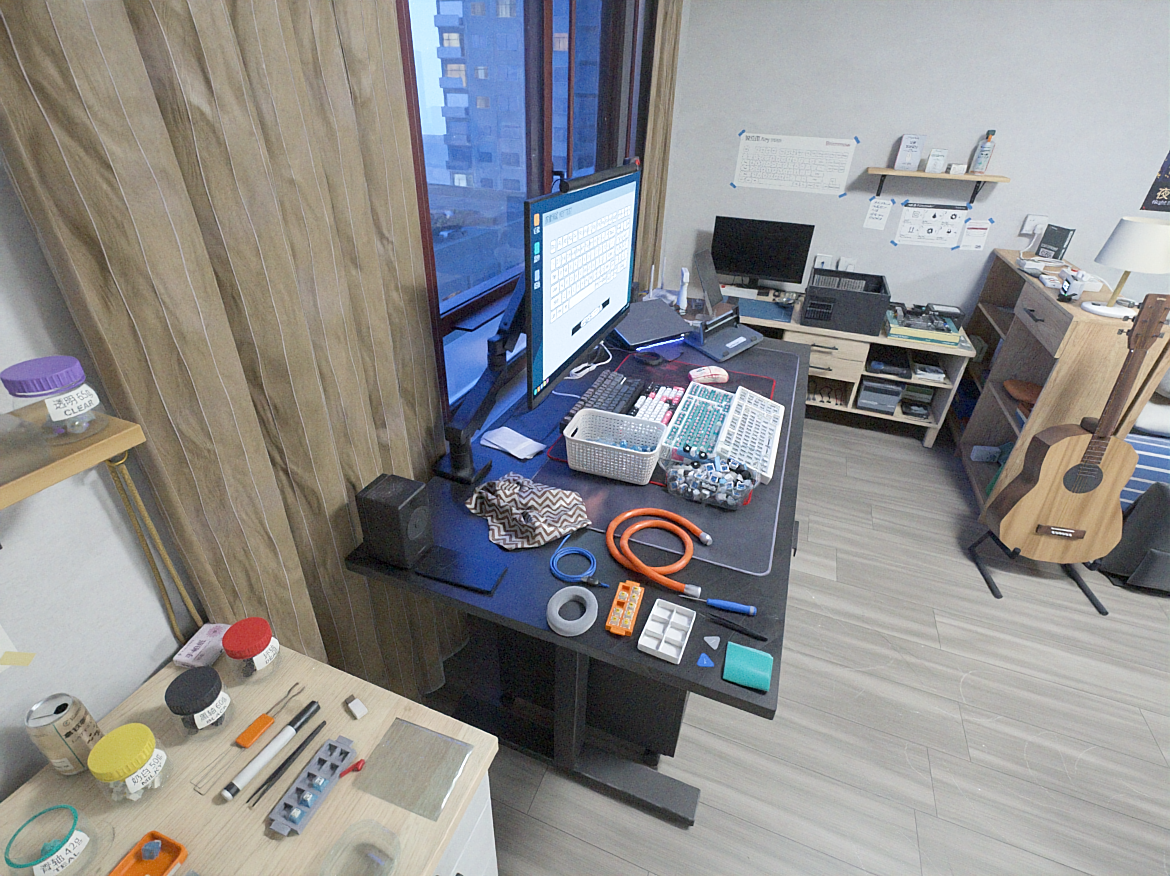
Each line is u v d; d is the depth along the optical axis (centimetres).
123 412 70.3
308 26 80.3
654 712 136.4
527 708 160.0
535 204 102.1
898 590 204.2
